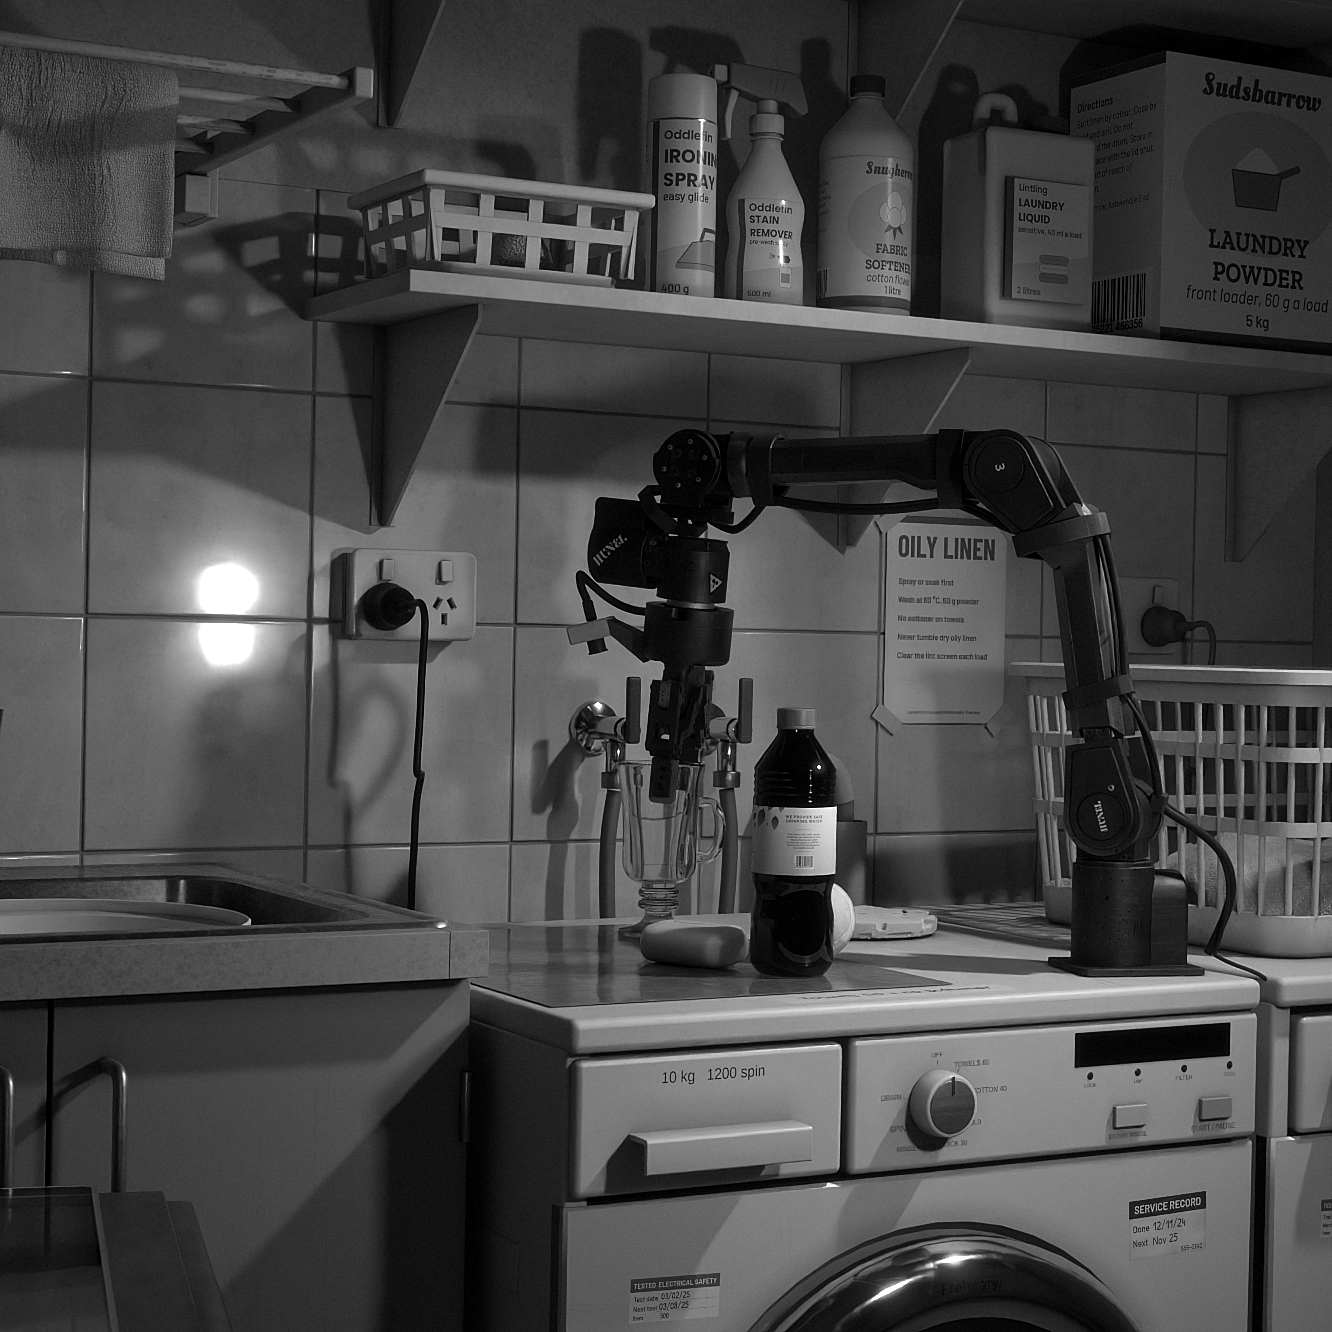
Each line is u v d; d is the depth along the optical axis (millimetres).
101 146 1852
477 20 2378
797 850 1939
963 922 2394
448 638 2340
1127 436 2751
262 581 2287
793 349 2452
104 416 2215
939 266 2631
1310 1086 2036
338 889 2327
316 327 2308
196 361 2254
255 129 2030
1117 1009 1939
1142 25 2643
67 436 2200
